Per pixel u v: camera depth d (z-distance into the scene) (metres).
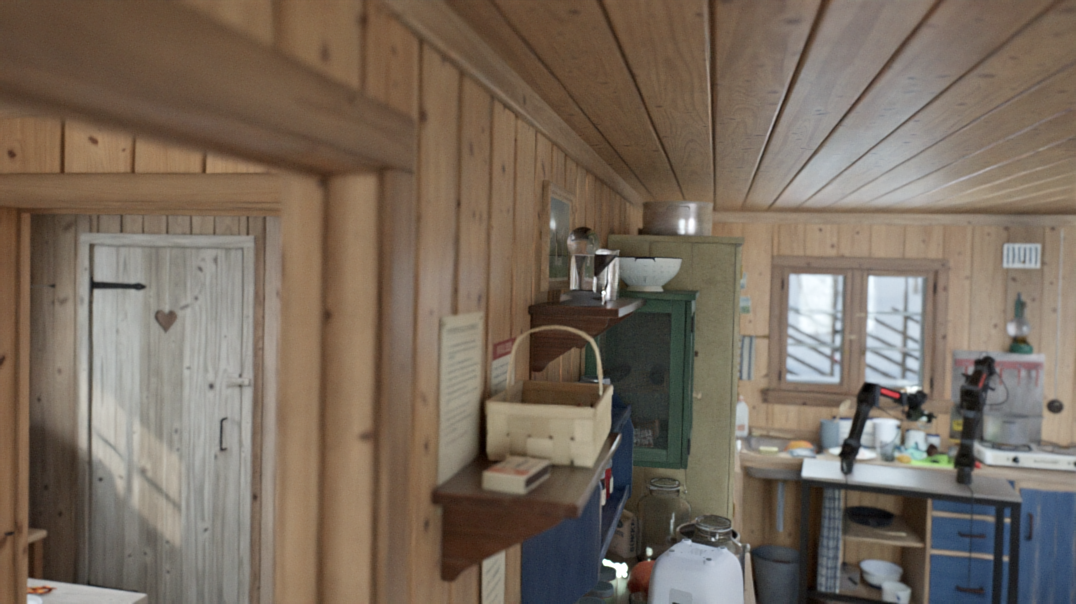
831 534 4.130
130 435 3.751
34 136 1.730
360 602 0.958
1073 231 4.363
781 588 4.361
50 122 1.720
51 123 1.720
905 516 4.515
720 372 2.843
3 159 1.751
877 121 1.867
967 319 4.488
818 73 1.435
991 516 4.005
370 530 0.953
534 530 1.161
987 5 1.056
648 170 2.891
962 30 1.165
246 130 0.678
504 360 1.534
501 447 1.322
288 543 0.977
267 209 1.679
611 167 2.832
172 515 3.710
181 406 3.688
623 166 2.796
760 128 1.996
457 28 1.146
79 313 3.802
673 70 1.439
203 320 3.653
